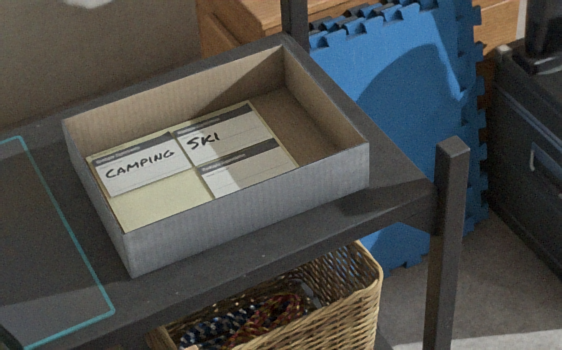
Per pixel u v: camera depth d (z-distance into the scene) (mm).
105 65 2721
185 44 2809
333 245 1194
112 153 1293
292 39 1457
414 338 2116
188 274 1151
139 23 2693
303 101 1333
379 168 1257
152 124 1314
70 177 1275
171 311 1127
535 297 2174
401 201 1215
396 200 1217
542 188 2132
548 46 1992
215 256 1168
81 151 1288
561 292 2179
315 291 1618
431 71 2026
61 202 1244
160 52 2784
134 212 1219
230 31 2046
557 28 1962
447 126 2113
